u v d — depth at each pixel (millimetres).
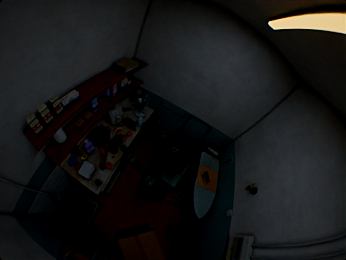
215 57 1049
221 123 1647
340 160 226
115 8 520
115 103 1151
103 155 1157
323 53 165
